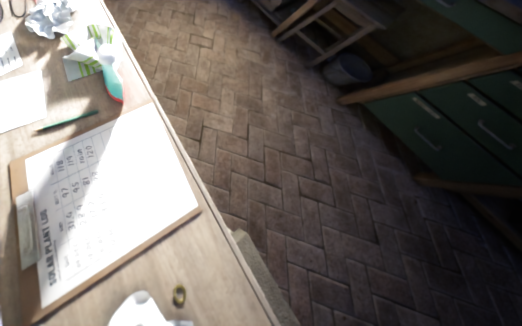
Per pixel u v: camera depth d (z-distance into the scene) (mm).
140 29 1616
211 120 1275
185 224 352
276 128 1279
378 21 1087
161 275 317
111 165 387
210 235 347
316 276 933
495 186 916
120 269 317
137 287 308
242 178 1119
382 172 1190
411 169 1211
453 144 971
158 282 313
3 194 355
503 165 867
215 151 1186
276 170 1153
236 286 317
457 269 984
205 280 318
